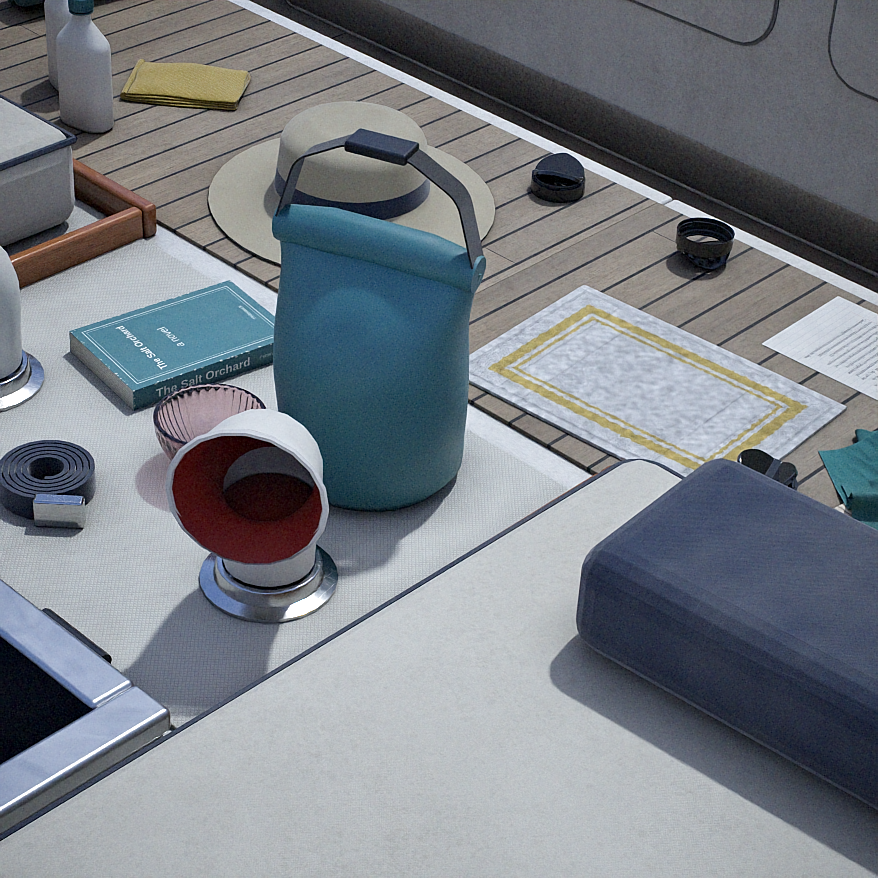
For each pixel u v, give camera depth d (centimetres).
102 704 159.6
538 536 169.3
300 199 231.8
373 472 186.5
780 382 212.0
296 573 177.4
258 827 140.6
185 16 280.8
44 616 167.4
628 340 217.2
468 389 189.5
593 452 200.5
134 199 230.3
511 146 253.8
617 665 156.5
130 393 201.4
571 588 163.9
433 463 188.5
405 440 185.1
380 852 139.3
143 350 206.8
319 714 150.3
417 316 180.2
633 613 150.7
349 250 181.8
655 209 242.4
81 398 203.4
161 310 213.2
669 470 179.6
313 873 137.5
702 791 145.8
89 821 140.3
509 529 171.3
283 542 169.6
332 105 237.3
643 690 154.4
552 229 237.0
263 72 267.5
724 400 208.7
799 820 144.0
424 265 179.5
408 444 185.5
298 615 177.2
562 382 209.8
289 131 233.3
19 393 202.4
